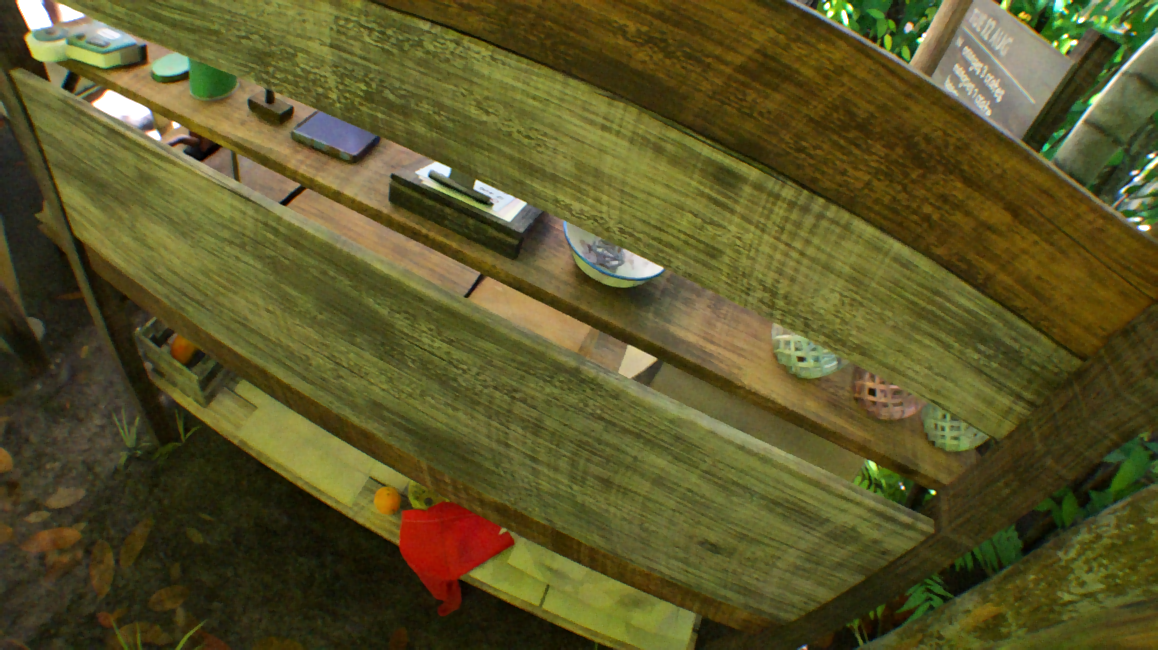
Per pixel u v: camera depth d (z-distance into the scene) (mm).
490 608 1459
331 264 634
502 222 618
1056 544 465
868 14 3042
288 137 678
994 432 528
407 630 1357
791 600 750
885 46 3132
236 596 1261
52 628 1042
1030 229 398
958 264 444
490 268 633
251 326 785
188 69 703
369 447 898
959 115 374
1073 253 391
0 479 1195
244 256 688
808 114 421
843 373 672
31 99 672
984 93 1101
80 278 965
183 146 1085
